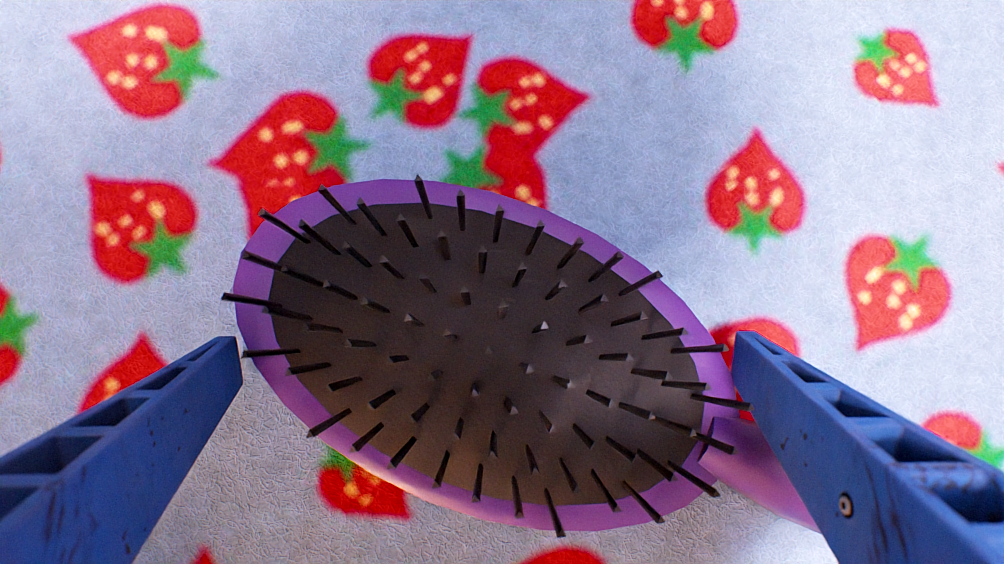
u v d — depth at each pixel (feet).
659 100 0.513
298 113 0.506
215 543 0.470
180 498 0.473
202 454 0.477
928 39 0.524
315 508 0.474
